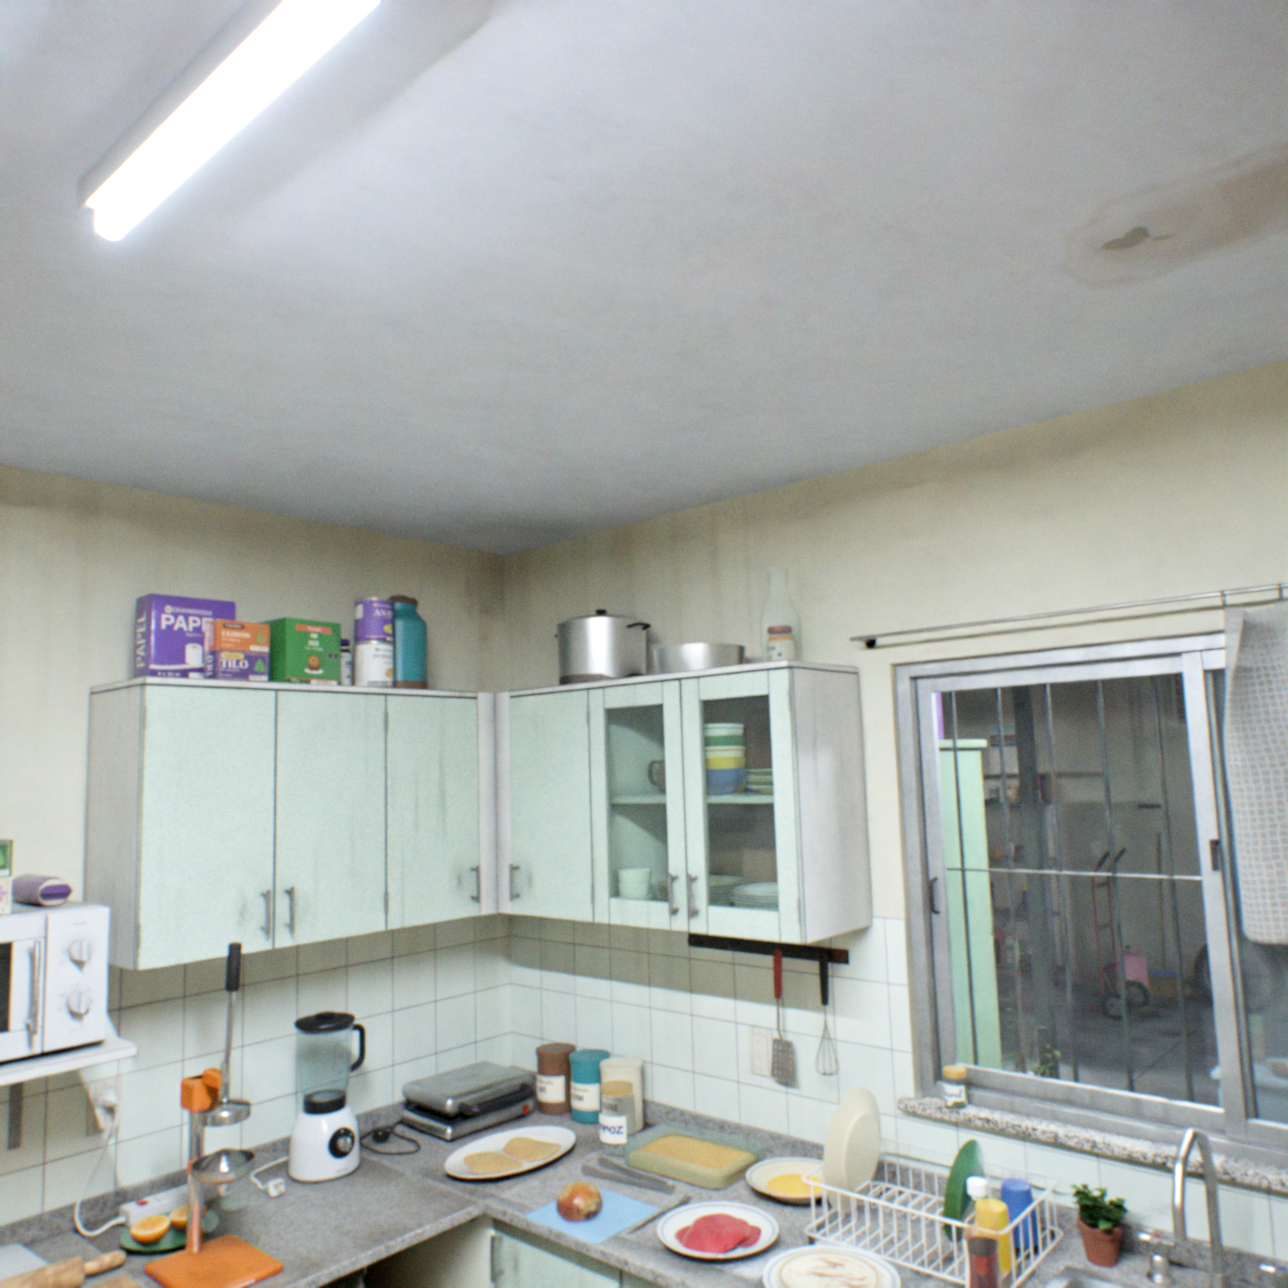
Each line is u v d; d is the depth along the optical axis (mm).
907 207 1351
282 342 1706
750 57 1057
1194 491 2012
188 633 2362
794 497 2643
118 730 2249
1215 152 1250
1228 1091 1936
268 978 2637
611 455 2371
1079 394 2069
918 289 1587
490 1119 2758
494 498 2707
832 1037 2460
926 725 2427
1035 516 2220
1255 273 1569
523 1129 2687
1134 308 1679
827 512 2573
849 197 1323
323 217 1331
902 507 2435
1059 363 1903
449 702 2777
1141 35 1042
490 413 2071
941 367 1904
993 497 2286
